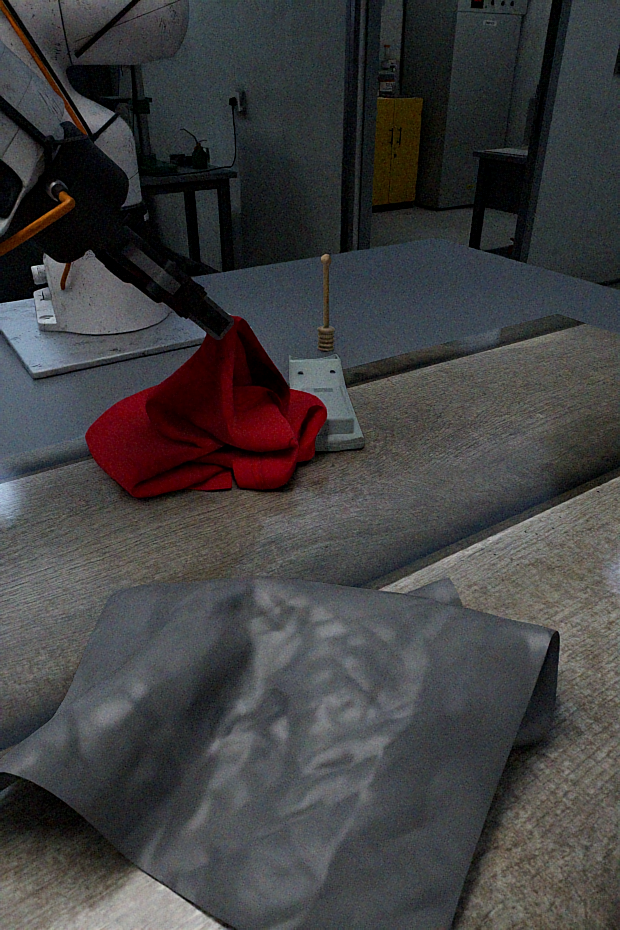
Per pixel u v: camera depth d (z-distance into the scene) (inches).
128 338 31.28
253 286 39.79
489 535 18.85
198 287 18.10
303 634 13.63
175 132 164.04
